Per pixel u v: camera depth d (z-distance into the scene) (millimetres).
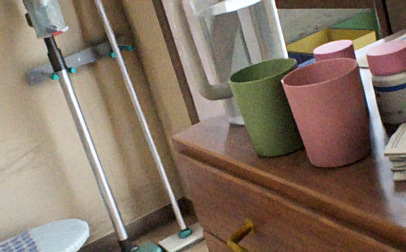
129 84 2062
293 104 578
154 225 2333
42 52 2084
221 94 726
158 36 1995
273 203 607
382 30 1091
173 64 1959
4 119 2061
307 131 581
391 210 488
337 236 527
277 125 632
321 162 587
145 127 2091
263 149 649
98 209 2239
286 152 642
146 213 2320
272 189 616
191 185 785
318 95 557
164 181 2130
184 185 2336
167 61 2012
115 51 2040
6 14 2019
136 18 2097
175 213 2155
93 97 2178
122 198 2273
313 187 561
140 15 2056
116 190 2259
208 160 728
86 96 2167
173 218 2362
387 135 616
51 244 1948
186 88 1945
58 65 1942
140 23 2084
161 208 2336
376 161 572
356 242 504
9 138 2075
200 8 1895
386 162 564
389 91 623
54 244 1942
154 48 2064
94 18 2142
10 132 2074
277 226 619
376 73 626
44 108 2111
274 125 632
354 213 506
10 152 2083
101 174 2053
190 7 1881
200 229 2189
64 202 2183
